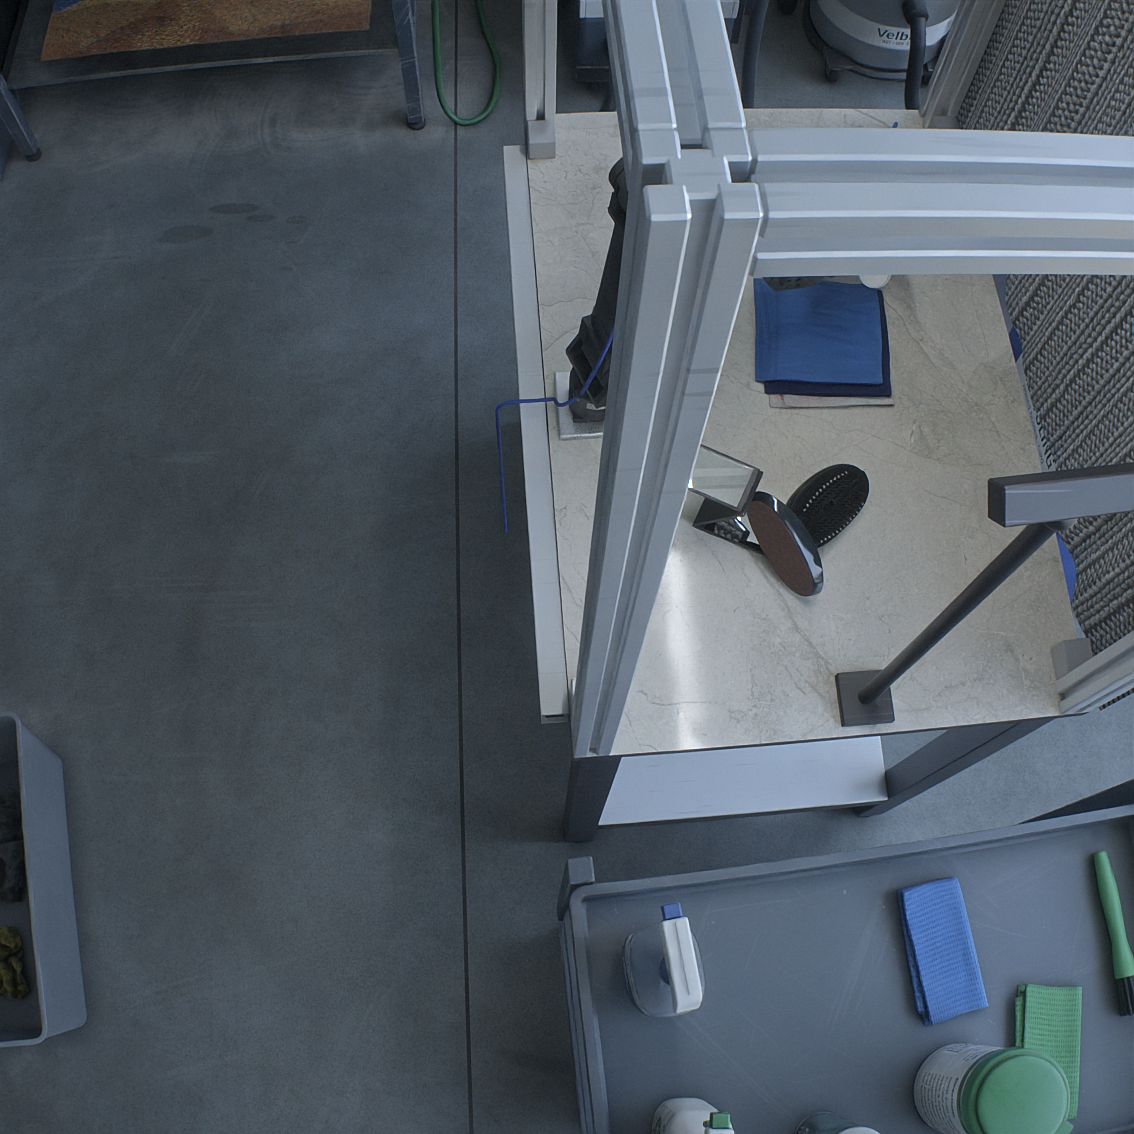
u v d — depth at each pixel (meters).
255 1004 2.032
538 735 2.202
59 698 2.216
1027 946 1.269
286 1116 1.965
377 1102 1.977
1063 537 1.367
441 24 2.788
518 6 2.810
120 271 2.541
